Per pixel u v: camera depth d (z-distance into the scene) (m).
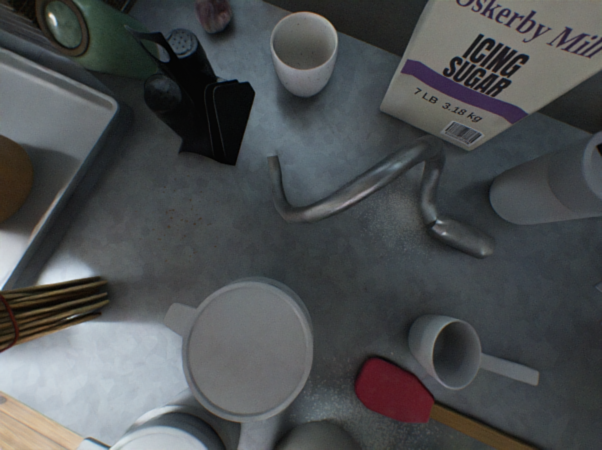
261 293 0.213
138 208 0.311
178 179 0.317
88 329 0.287
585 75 0.187
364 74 0.342
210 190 0.315
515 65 0.203
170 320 0.208
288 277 0.297
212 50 0.347
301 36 0.304
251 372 0.203
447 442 0.269
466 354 0.259
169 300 0.293
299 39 0.307
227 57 0.346
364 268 0.299
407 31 0.421
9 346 0.202
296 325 0.209
